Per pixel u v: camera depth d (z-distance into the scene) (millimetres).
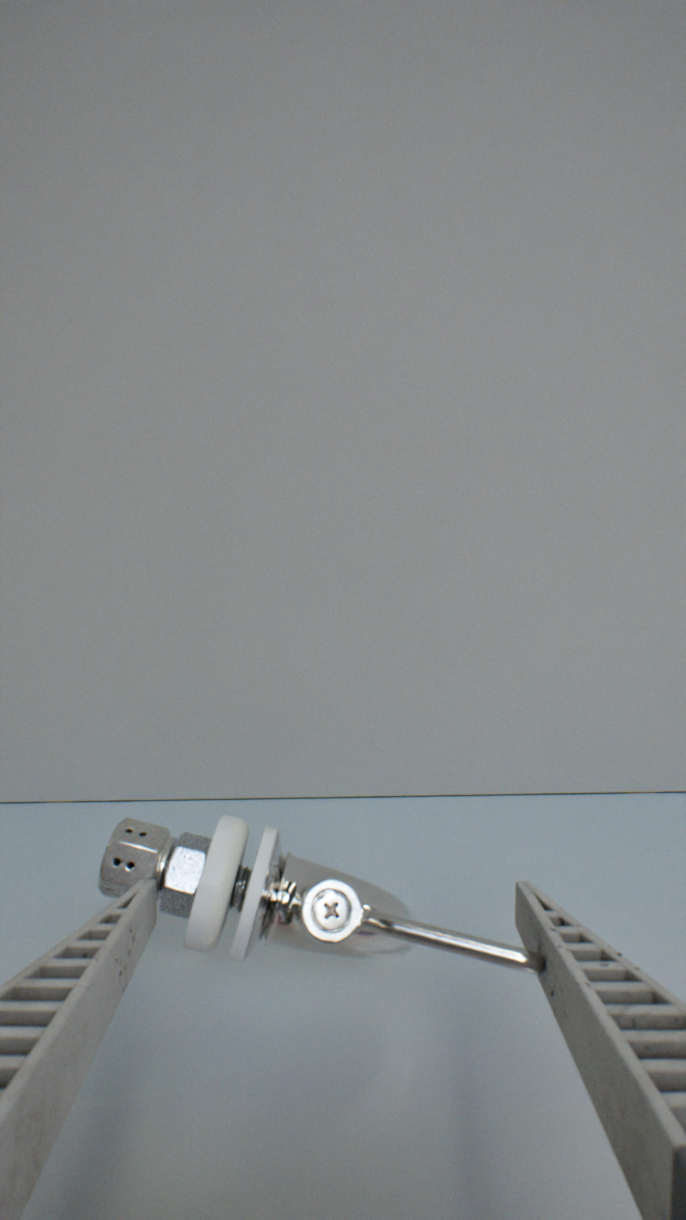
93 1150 227
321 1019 257
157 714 324
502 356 245
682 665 302
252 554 284
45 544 285
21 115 216
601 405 252
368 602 293
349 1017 257
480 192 222
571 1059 242
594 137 214
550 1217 207
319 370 249
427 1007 259
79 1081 139
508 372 247
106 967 155
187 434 262
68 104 215
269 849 200
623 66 206
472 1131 226
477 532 276
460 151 217
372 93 211
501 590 288
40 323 245
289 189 223
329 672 310
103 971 153
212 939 194
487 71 207
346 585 289
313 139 217
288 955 279
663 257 229
